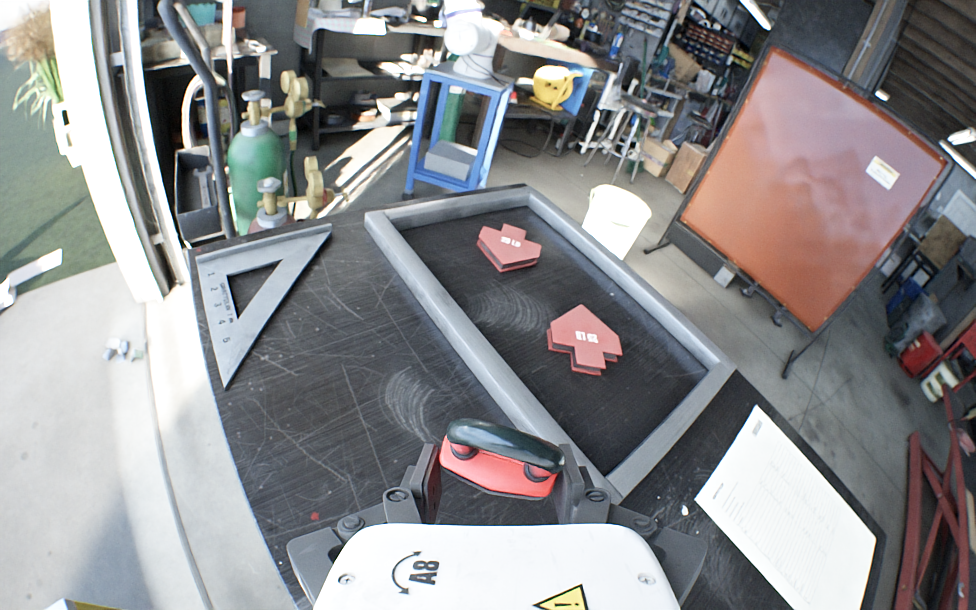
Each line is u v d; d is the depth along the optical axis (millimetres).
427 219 553
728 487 357
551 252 592
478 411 364
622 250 2139
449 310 415
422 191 2296
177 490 822
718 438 405
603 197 2029
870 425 1796
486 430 111
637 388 435
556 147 3422
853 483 1419
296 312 389
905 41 1878
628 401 417
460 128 3255
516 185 731
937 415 2154
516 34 2473
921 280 4526
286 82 892
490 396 380
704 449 389
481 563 93
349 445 305
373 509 137
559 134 3378
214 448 955
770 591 268
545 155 3263
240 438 277
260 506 244
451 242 546
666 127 4325
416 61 2843
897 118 4121
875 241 1433
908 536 1130
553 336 438
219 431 998
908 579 909
